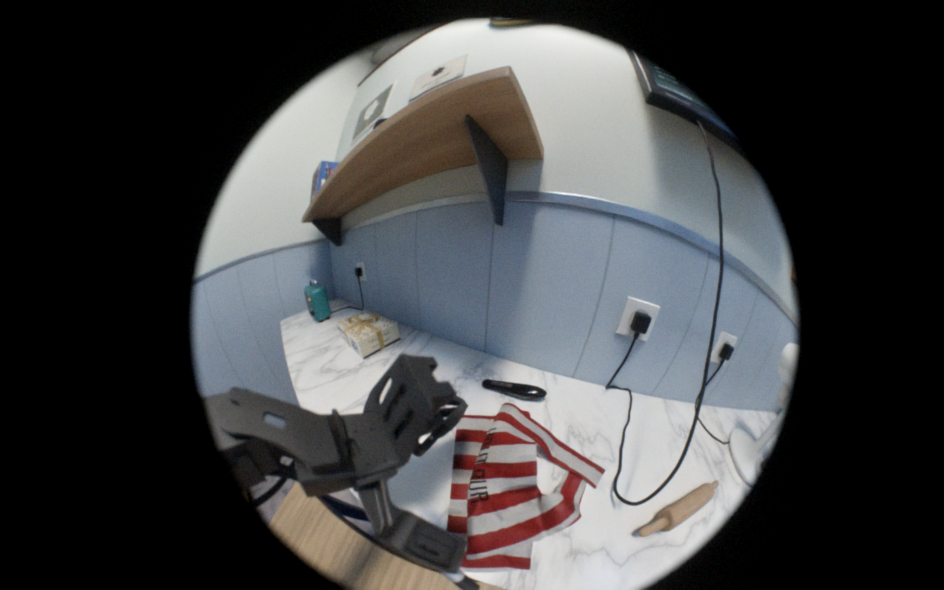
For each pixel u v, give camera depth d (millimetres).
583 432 252
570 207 265
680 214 165
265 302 389
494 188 254
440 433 118
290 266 505
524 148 209
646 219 206
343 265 687
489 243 360
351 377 312
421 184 358
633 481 143
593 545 71
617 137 153
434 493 150
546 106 168
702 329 210
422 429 77
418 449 125
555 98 148
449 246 401
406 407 84
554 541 90
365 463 62
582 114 153
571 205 263
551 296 351
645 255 237
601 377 366
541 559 69
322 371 298
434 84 172
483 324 447
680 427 204
